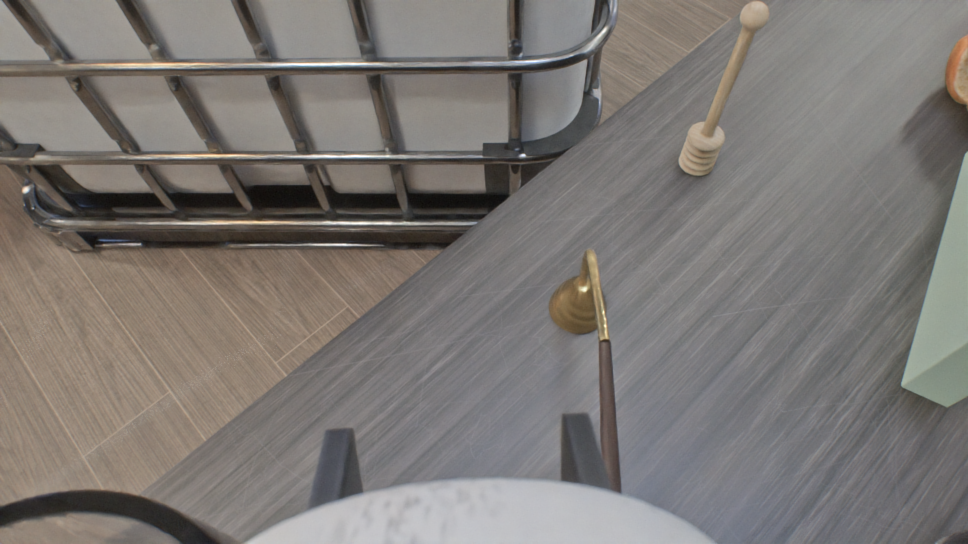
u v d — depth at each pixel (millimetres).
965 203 341
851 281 341
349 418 312
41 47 963
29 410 1267
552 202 373
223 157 1149
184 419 1247
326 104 1071
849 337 325
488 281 348
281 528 73
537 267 352
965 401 306
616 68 1690
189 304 1376
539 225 365
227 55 987
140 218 1347
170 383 1286
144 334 1343
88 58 999
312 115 1095
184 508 294
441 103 1062
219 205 1383
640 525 70
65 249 1459
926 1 450
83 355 1324
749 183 375
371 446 305
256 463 303
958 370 281
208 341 1330
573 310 319
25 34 963
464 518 67
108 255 1446
